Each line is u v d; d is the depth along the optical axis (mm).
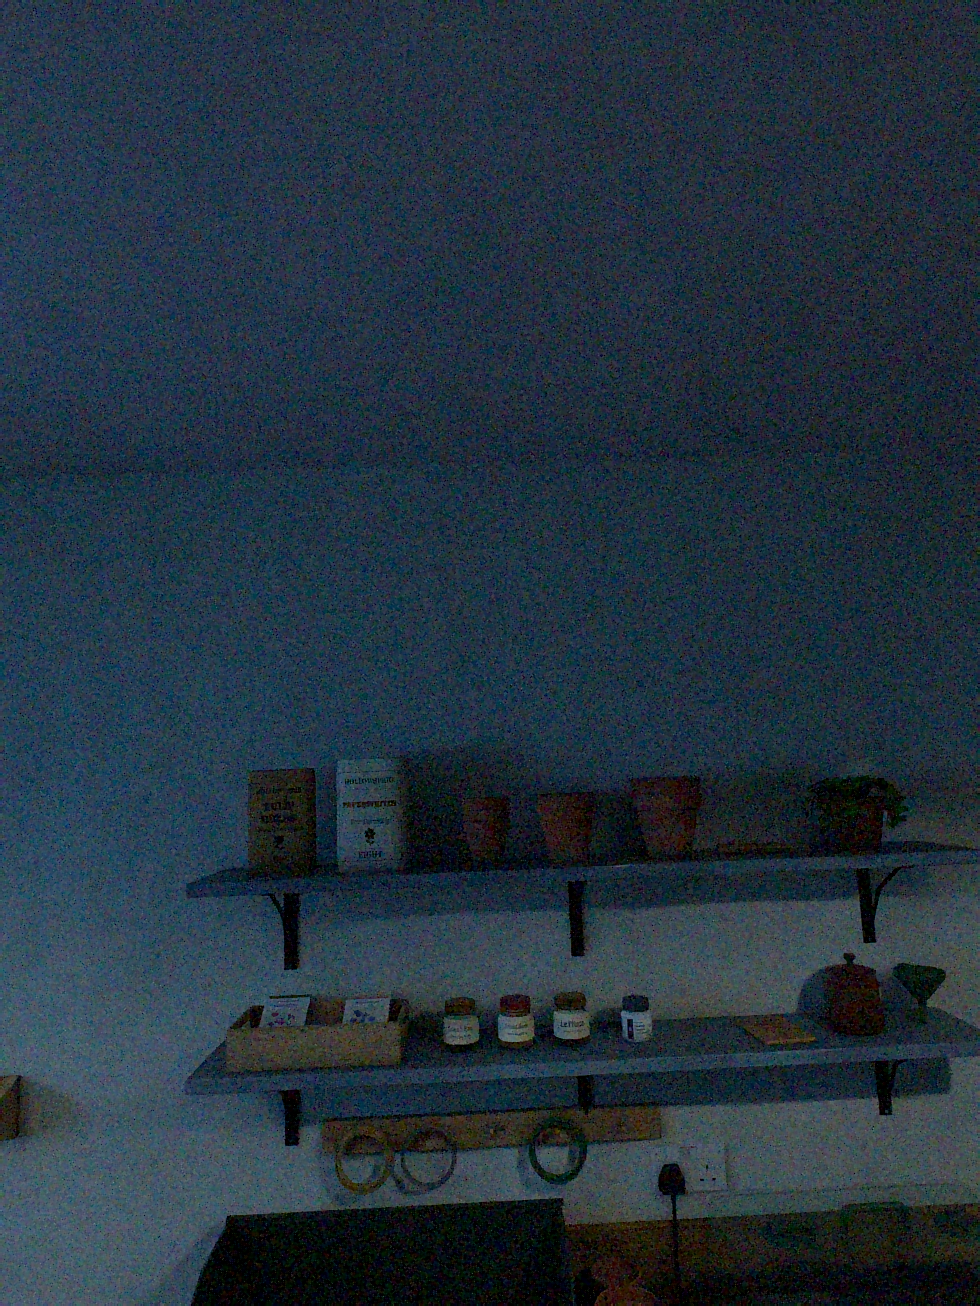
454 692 1734
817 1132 1634
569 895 1678
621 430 1659
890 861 1489
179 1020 1636
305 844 1549
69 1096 1613
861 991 1512
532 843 1696
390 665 1738
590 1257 1574
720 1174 1611
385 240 1043
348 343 1286
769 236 1065
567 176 943
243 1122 1613
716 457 1814
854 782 1559
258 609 1748
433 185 949
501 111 847
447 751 1717
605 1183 1613
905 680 1758
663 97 837
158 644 1734
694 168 938
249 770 1703
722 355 1371
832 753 1734
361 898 1674
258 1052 1447
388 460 1768
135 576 1752
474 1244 1532
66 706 1712
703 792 1717
